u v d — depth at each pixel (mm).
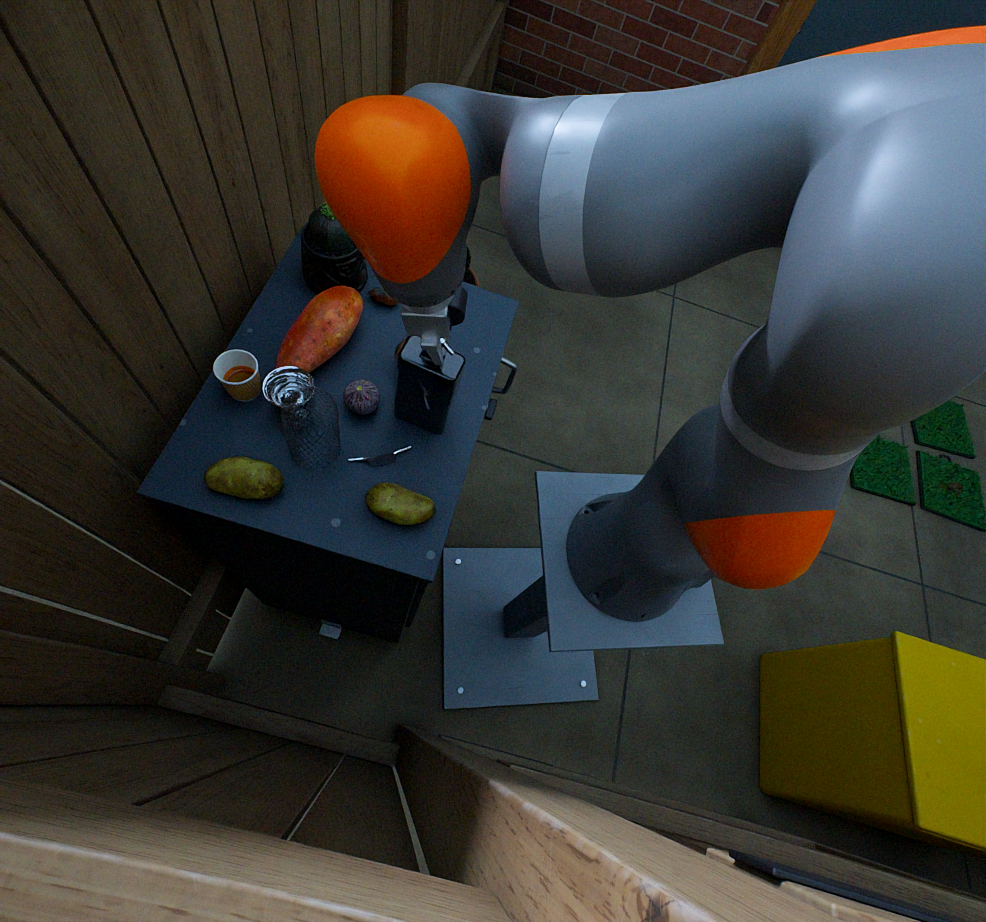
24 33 500
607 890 152
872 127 282
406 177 419
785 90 321
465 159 464
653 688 1791
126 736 694
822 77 316
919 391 281
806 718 1626
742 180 337
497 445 2051
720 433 532
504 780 346
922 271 248
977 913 670
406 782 815
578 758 1653
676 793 1671
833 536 2204
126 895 171
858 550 2201
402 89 1488
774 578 608
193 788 507
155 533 992
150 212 717
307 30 968
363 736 1195
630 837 217
